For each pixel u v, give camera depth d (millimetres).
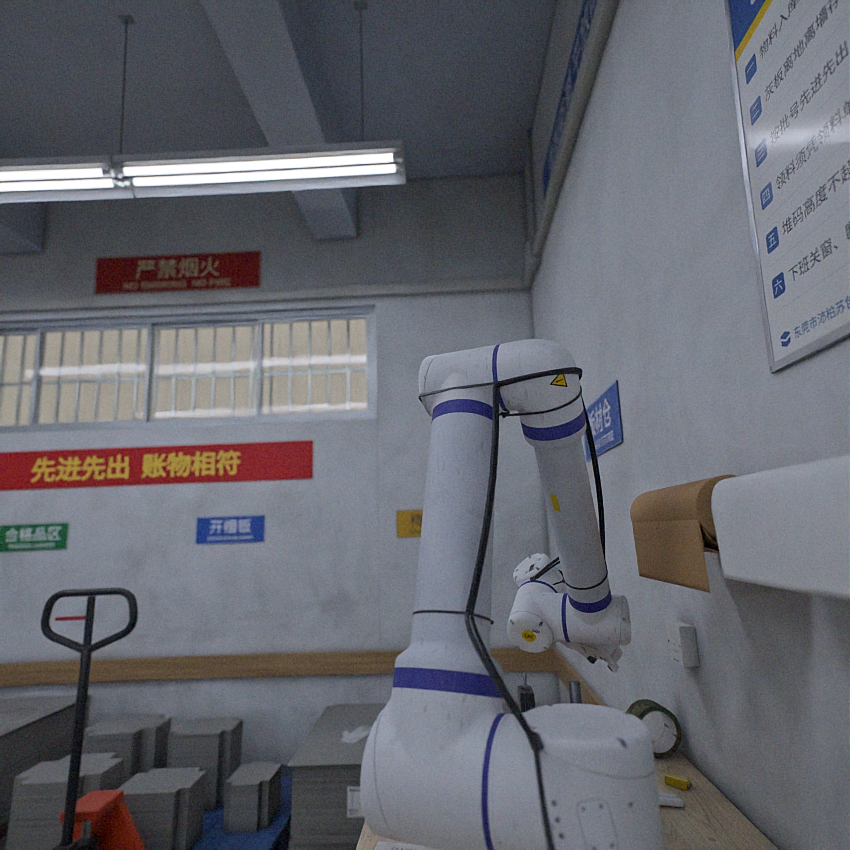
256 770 2705
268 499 3488
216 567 3433
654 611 1576
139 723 2943
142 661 3339
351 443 3521
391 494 3449
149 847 2341
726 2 1067
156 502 3526
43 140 3417
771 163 932
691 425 1280
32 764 2755
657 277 1453
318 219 3542
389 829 732
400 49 2830
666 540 1029
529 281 3522
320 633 3328
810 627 889
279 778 2736
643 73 1519
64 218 3915
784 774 987
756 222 979
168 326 3819
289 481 3501
